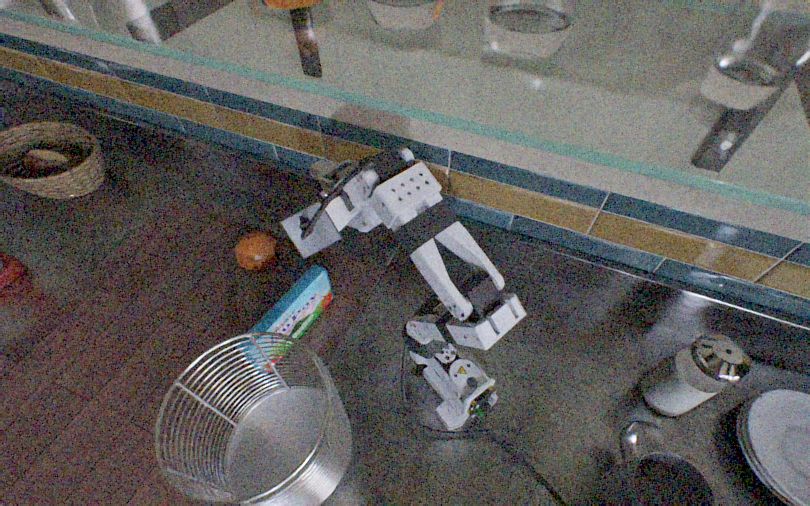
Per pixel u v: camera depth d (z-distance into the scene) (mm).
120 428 492
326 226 360
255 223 702
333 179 406
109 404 510
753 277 477
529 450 481
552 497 451
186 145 712
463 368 465
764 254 451
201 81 595
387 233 674
